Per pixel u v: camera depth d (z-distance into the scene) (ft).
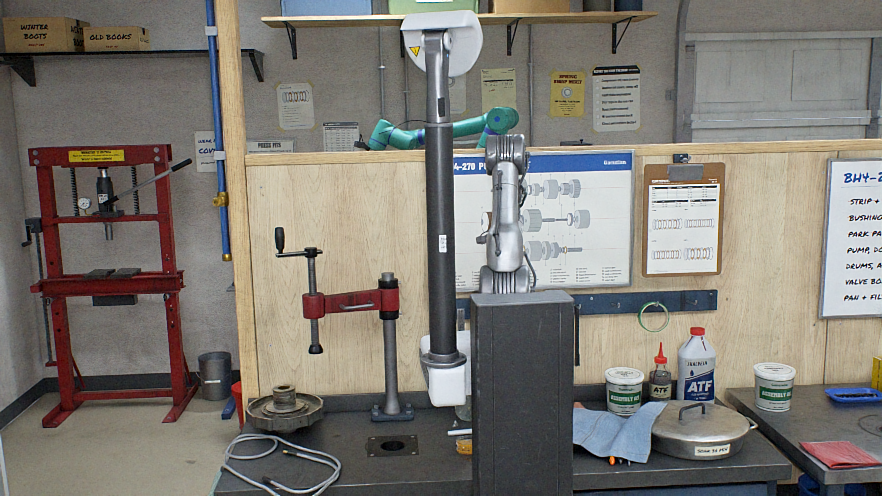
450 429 7.185
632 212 7.518
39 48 14.655
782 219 7.674
